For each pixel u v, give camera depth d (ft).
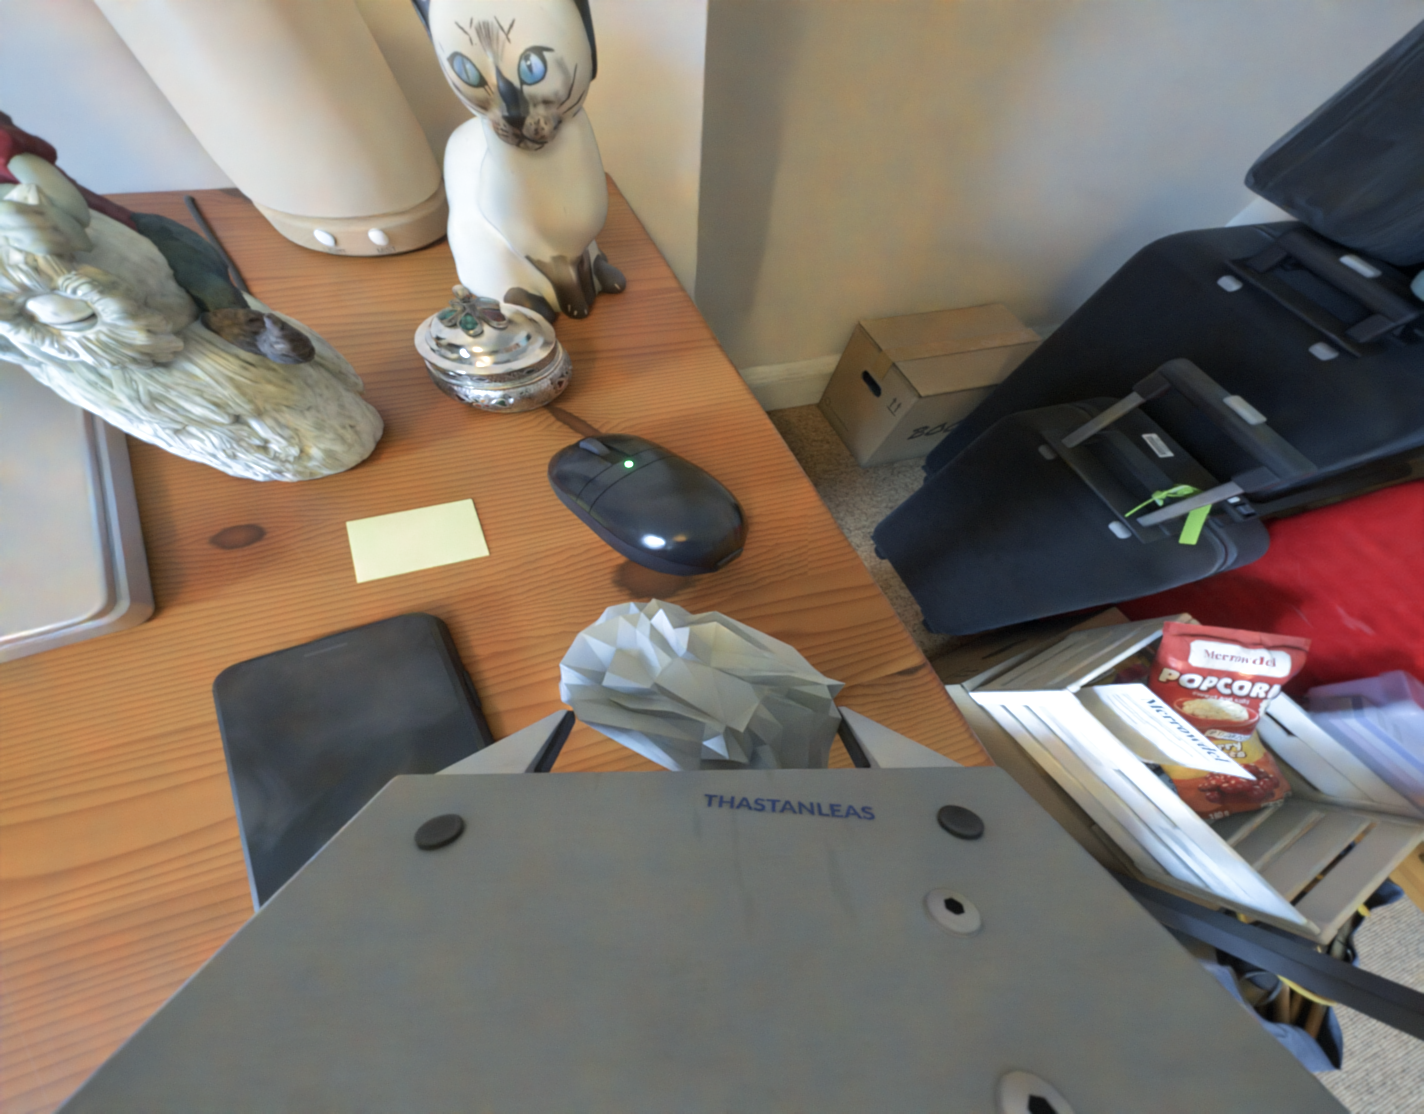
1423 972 2.571
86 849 0.449
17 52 0.743
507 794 0.238
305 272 0.833
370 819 0.220
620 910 0.175
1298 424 1.671
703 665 0.413
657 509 0.554
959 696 2.124
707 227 2.327
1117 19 1.943
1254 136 2.705
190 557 0.585
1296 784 1.751
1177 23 2.019
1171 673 1.582
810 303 3.015
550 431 0.723
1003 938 0.165
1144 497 1.705
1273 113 2.590
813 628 0.616
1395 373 1.489
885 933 0.167
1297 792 1.761
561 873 0.191
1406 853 1.413
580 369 0.787
